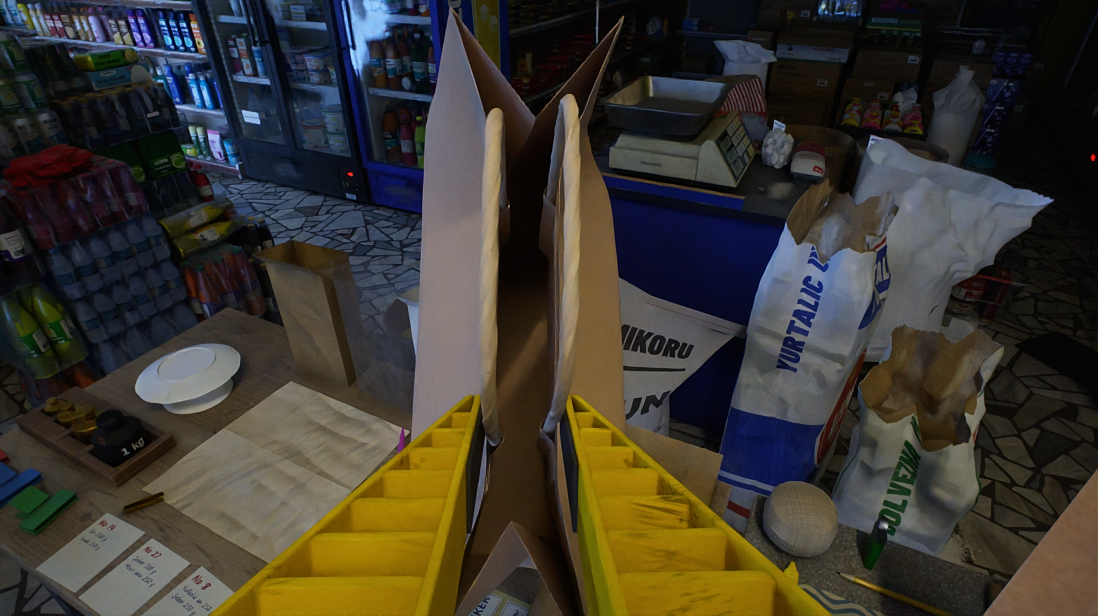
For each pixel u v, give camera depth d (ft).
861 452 3.398
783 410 4.494
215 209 7.499
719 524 0.325
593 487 0.368
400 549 0.308
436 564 0.283
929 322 6.608
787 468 4.706
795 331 4.172
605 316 1.023
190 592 2.180
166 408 3.010
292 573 0.291
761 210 5.129
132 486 2.598
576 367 0.894
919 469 3.257
